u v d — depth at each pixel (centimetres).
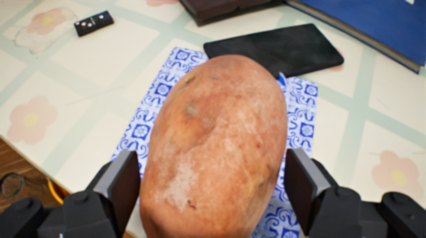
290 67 28.0
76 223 6.8
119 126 24.3
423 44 32.1
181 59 29.1
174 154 10.8
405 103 28.1
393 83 29.6
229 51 28.7
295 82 28.2
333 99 27.5
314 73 29.3
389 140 25.3
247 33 32.1
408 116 27.1
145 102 25.7
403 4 37.4
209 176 10.1
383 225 7.5
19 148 22.3
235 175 10.3
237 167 10.3
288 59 28.7
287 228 20.3
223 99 11.2
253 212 10.8
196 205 10.0
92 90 26.3
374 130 25.8
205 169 10.2
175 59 29.0
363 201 8.6
